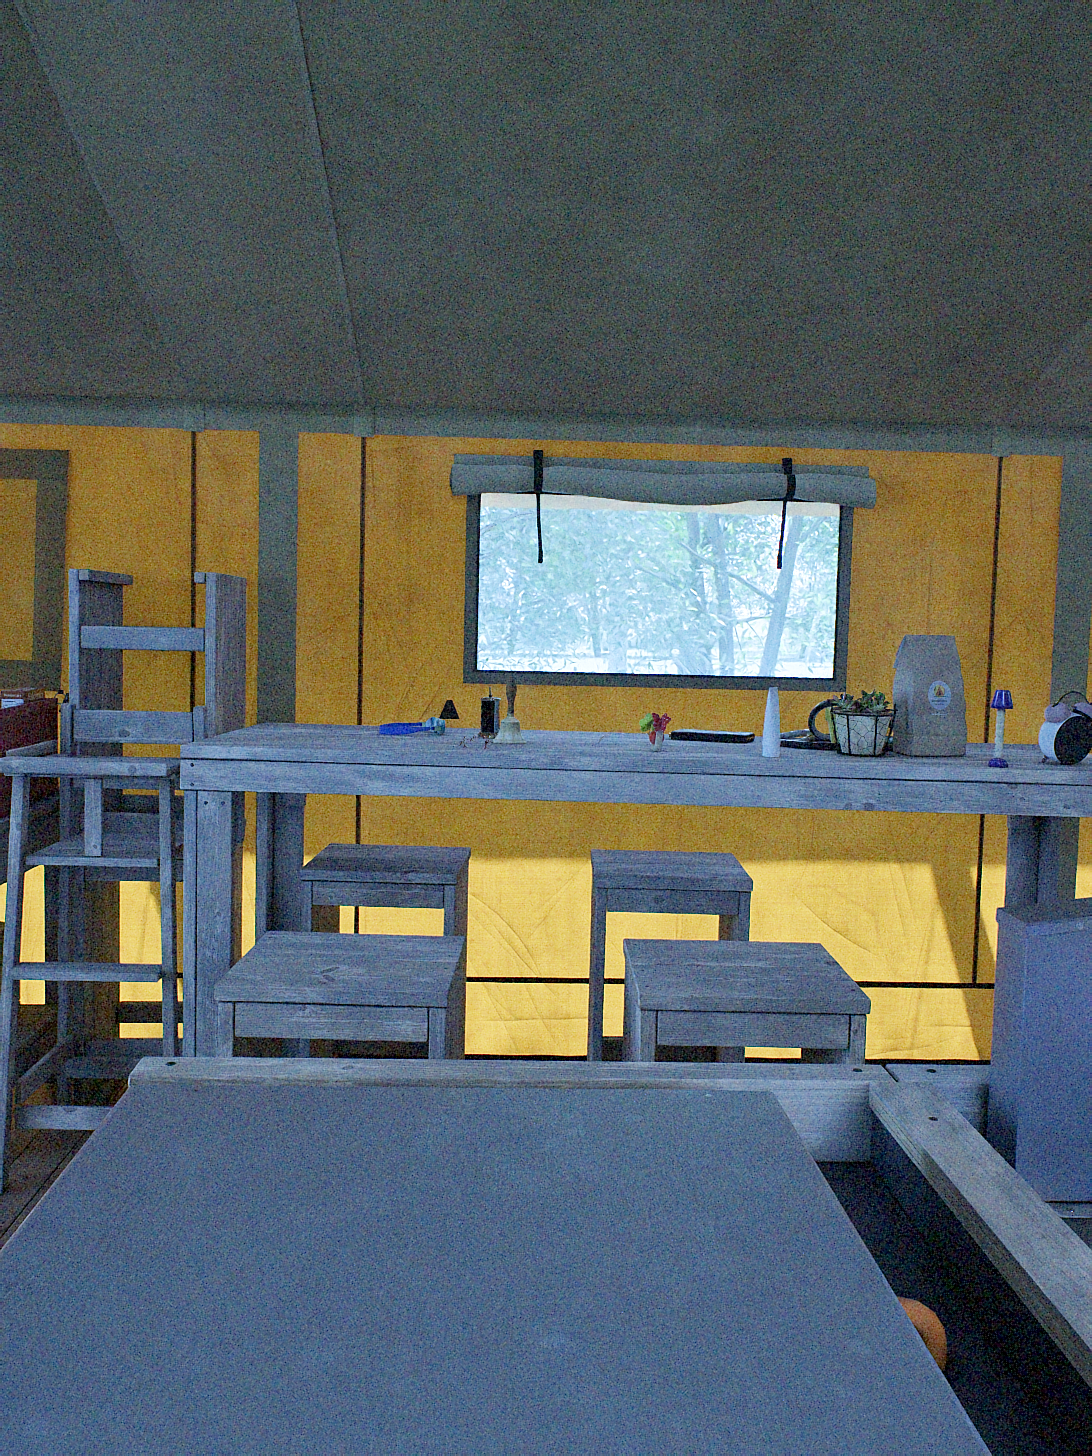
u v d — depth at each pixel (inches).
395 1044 143.22
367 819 154.61
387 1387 21.94
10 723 129.54
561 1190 29.80
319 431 150.93
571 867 156.03
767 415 152.16
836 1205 29.37
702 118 101.79
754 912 157.44
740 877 129.15
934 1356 30.01
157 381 146.05
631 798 109.52
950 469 154.39
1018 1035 39.00
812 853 157.31
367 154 108.44
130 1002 152.72
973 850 158.01
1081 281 125.03
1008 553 155.48
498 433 151.80
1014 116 102.60
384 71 99.04
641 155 106.75
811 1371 22.73
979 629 156.02
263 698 152.96
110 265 124.59
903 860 157.81
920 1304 30.15
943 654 119.00
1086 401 148.23
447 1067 42.08
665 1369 22.68
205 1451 20.13
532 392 146.85
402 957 94.95
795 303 127.74
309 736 122.56
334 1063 42.19
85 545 150.89
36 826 138.09
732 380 143.10
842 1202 39.06
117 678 148.86
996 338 135.17
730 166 107.20
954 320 131.62
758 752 117.80
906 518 154.59
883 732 116.27
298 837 137.84
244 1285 25.18
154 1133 32.50
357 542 152.19
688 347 135.42
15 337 136.70
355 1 92.70
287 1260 26.21
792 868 157.34
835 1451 20.52
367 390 147.62
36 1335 23.25
